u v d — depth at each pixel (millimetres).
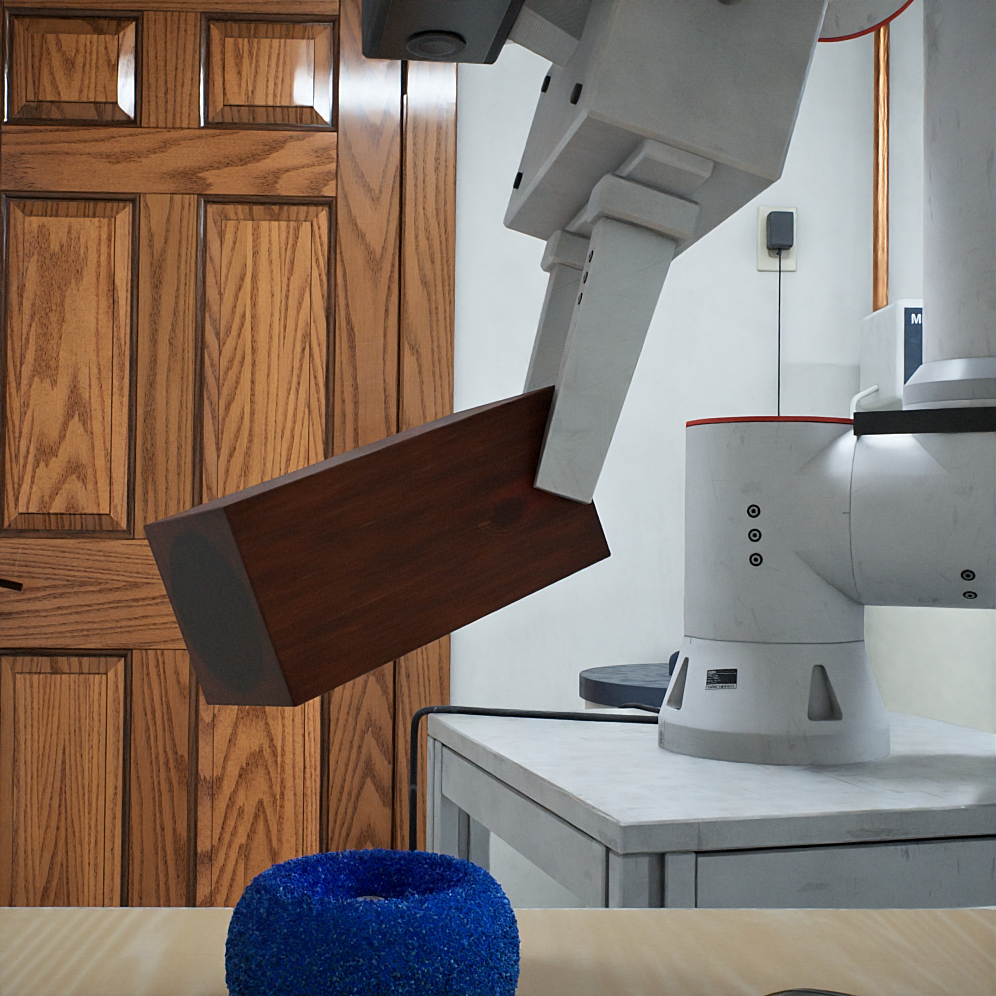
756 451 875
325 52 2477
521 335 2471
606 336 416
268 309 2456
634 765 843
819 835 707
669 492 2475
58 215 2449
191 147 2457
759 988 373
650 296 418
